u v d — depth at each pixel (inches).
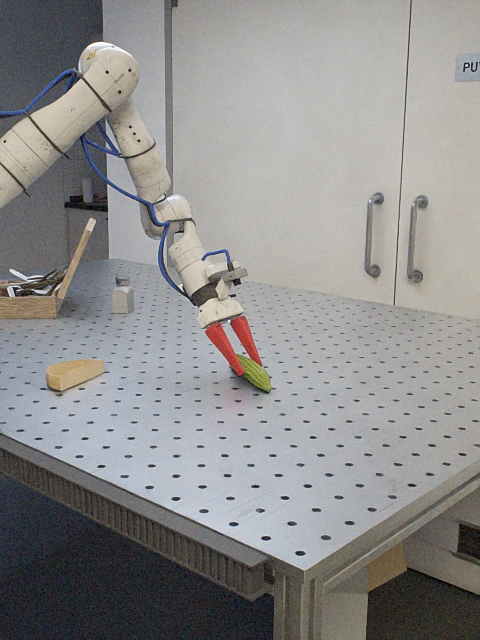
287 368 64.53
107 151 60.10
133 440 49.04
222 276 60.40
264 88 102.67
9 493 120.94
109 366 64.53
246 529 38.14
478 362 66.86
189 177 113.82
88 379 60.89
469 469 45.96
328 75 96.18
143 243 123.06
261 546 36.58
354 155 95.69
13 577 98.14
